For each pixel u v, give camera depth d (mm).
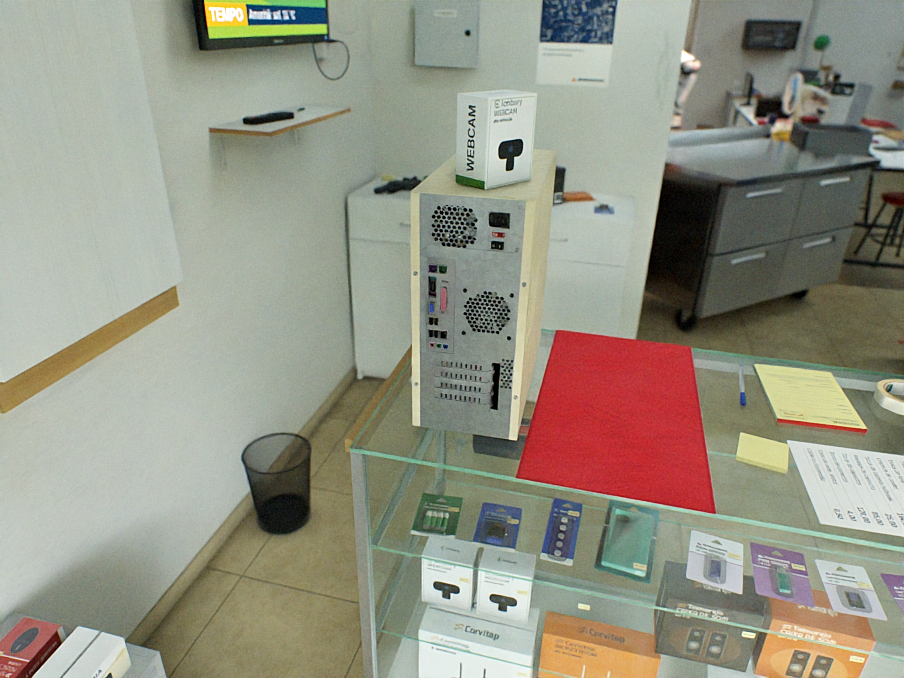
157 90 1585
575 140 2778
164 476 1811
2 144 1157
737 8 8071
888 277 4563
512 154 958
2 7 1128
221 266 1945
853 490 996
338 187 2683
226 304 1998
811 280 3876
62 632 1298
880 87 8045
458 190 941
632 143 2725
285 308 2373
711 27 8227
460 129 940
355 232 2787
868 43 7885
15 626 1288
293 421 2562
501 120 917
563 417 1160
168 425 1799
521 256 937
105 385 1546
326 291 2703
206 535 2060
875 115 8185
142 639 1799
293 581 2017
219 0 1635
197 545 2017
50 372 1350
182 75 1666
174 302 1710
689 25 8701
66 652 1200
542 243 1134
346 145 2706
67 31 1262
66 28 1259
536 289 1121
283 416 2472
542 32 2628
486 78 2762
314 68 2347
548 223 1231
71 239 1328
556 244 2584
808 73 5910
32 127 1212
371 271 2849
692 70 4896
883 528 922
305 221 2436
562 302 2683
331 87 2500
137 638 1777
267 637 1835
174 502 1872
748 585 1209
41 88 1221
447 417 1089
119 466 1629
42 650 1250
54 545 1458
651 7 2498
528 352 1109
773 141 4127
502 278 958
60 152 1278
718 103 8574
